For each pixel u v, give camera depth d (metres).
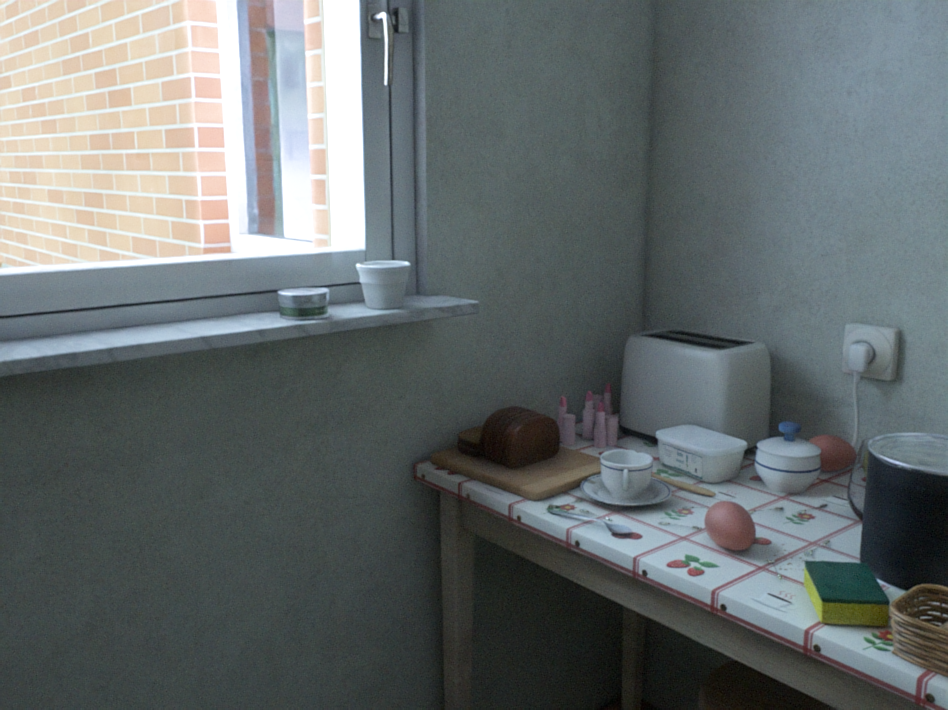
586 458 1.503
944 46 1.362
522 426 1.441
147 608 1.286
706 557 1.164
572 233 1.706
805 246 1.575
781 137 1.583
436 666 1.659
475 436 1.543
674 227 1.783
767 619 1.021
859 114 1.473
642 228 1.830
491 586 1.717
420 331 1.515
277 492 1.390
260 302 1.354
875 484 1.091
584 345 1.776
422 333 1.518
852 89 1.476
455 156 1.504
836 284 1.540
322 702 1.507
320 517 1.447
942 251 1.401
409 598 1.592
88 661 1.244
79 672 1.238
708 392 1.525
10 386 1.126
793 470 1.364
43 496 1.172
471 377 1.603
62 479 1.183
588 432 1.660
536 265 1.660
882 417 1.509
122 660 1.275
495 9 1.509
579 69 1.651
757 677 1.427
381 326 1.346
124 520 1.244
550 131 1.630
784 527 1.260
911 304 1.448
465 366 1.590
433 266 1.511
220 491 1.329
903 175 1.432
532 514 1.310
